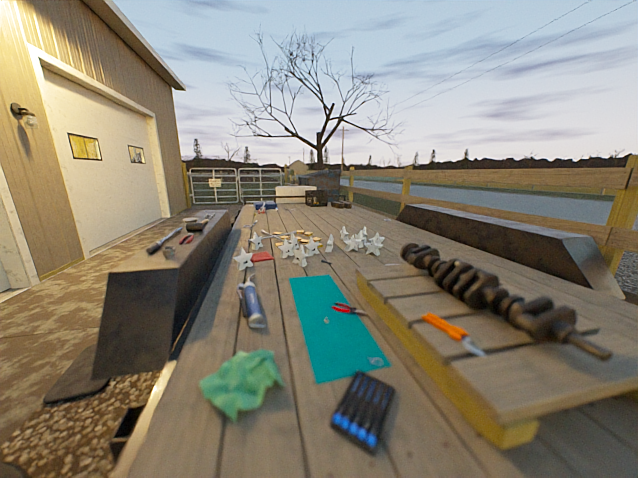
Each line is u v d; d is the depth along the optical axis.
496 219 2.011
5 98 2.287
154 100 5.679
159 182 5.905
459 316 0.834
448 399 0.650
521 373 0.582
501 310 0.736
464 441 0.550
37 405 1.201
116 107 4.375
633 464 0.506
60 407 1.191
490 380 0.562
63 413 1.162
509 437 0.500
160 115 5.974
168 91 6.623
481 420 0.550
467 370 0.591
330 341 0.867
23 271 2.382
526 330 0.640
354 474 0.488
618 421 0.594
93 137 3.720
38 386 1.307
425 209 2.595
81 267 2.932
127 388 1.297
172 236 1.461
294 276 1.413
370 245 1.769
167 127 6.411
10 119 2.324
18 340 1.663
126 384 1.321
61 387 1.264
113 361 0.842
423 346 0.718
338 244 2.043
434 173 3.132
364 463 0.507
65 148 3.169
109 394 1.261
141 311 0.911
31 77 2.580
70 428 1.094
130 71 4.650
